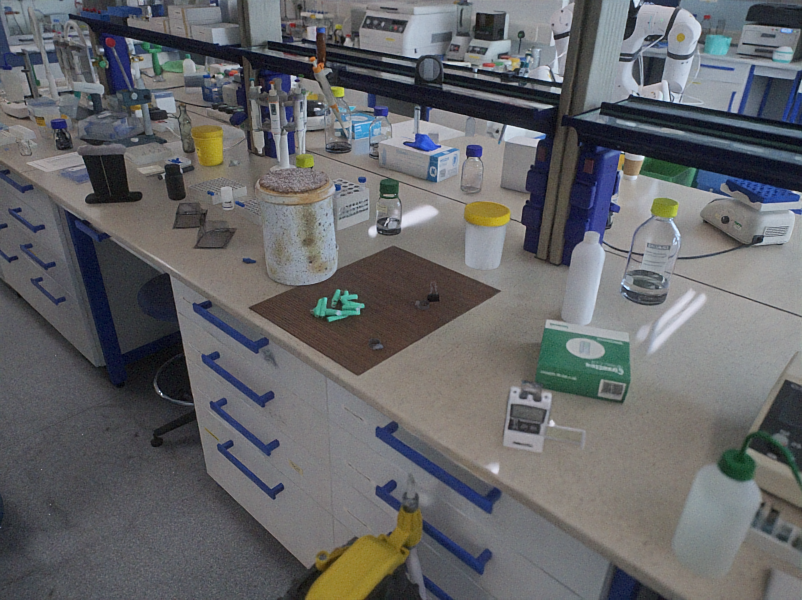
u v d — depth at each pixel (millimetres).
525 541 990
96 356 2404
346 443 1274
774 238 1638
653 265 1319
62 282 2318
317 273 1403
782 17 4526
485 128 3823
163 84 3327
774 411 929
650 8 2290
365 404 1171
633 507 874
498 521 1019
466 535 1097
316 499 1470
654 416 1046
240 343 1450
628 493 897
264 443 1563
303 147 1984
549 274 1494
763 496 898
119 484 2056
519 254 1587
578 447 977
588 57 1292
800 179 1090
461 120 3927
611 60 1350
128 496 2013
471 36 4195
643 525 847
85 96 2604
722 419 1044
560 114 1381
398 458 1159
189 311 1590
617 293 1419
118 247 2308
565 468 937
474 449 967
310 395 1307
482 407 1056
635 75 5629
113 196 1819
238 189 1882
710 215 1758
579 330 1178
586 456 960
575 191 1418
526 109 1330
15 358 2653
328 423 1302
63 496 2006
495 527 1031
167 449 2202
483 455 957
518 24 4084
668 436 1004
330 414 1277
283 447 1493
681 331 1283
